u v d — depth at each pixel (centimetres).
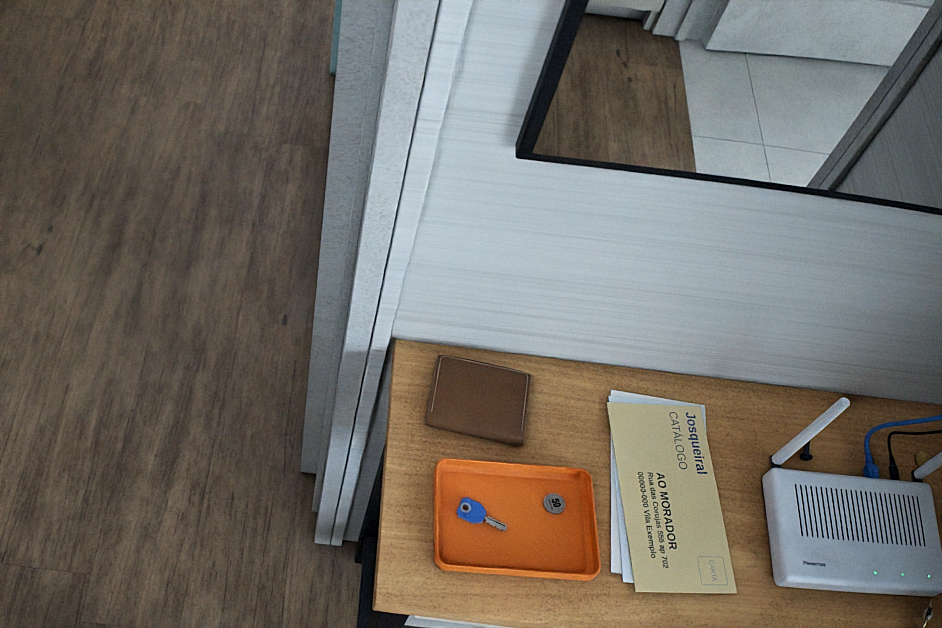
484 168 84.4
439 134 81.3
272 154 230.1
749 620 96.6
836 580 96.0
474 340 110.7
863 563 97.0
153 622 170.3
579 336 107.4
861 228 85.8
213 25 252.6
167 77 241.5
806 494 100.9
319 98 240.9
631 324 104.1
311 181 226.4
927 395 110.5
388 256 95.7
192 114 235.4
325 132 234.9
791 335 102.6
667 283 96.7
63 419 190.0
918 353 102.8
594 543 98.4
